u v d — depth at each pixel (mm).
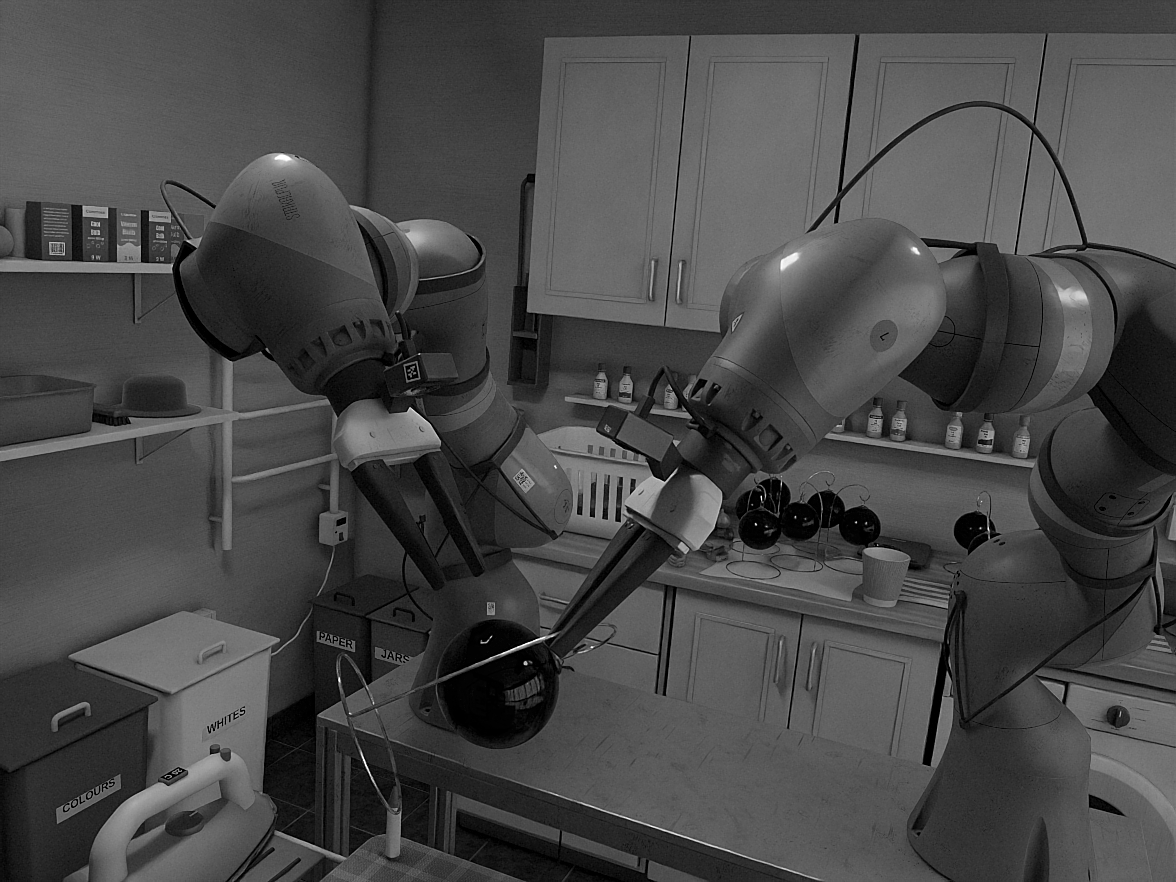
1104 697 1911
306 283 779
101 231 1985
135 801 982
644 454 684
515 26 2849
